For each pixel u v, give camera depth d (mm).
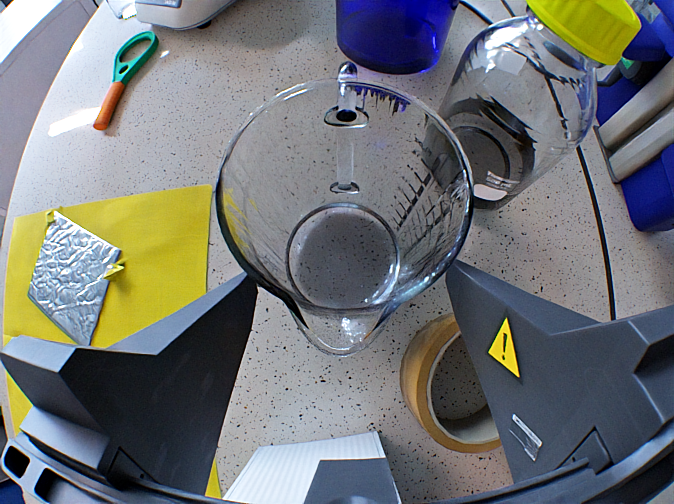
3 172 484
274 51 271
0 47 326
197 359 71
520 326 63
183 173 240
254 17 287
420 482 182
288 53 269
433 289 215
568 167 238
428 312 212
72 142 256
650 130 168
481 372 82
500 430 70
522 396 61
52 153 255
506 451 66
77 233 226
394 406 197
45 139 261
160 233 227
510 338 66
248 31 281
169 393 59
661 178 172
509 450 64
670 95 132
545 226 225
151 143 249
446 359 204
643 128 184
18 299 214
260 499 114
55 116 269
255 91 258
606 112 232
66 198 239
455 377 200
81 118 264
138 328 209
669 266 213
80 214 233
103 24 313
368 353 206
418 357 168
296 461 159
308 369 204
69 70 291
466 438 151
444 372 201
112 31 304
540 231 224
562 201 230
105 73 279
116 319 211
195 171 240
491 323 76
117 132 254
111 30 305
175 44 282
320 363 205
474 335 86
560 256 219
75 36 430
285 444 191
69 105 271
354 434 192
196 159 242
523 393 61
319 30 277
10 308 211
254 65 266
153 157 245
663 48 113
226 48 275
